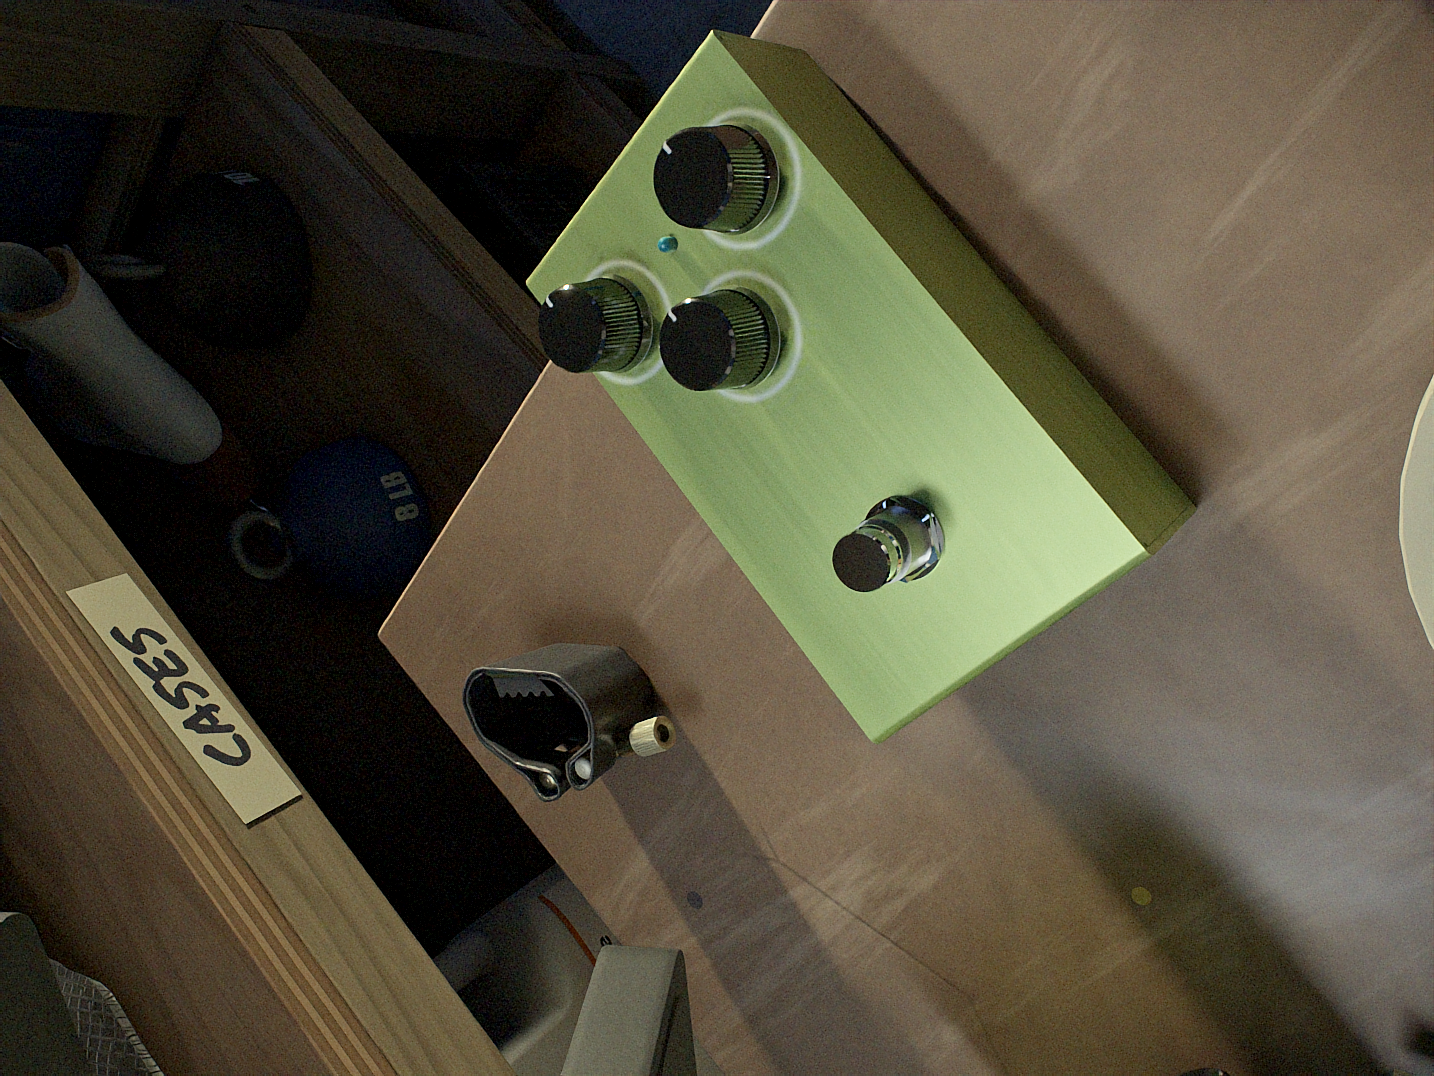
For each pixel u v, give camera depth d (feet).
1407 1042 0.739
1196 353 0.716
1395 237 0.648
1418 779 0.701
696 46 4.074
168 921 1.415
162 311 3.166
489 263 2.709
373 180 2.670
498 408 2.589
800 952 0.984
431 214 2.717
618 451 0.972
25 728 1.505
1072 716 0.809
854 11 0.784
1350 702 0.712
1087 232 0.734
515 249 4.011
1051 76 0.726
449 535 1.103
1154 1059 0.833
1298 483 0.701
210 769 1.458
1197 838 0.781
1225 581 0.736
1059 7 0.715
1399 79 0.632
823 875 0.954
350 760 3.155
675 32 4.106
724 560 0.938
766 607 0.926
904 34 0.769
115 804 1.422
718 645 0.960
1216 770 0.765
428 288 2.623
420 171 4.222
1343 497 0.690
